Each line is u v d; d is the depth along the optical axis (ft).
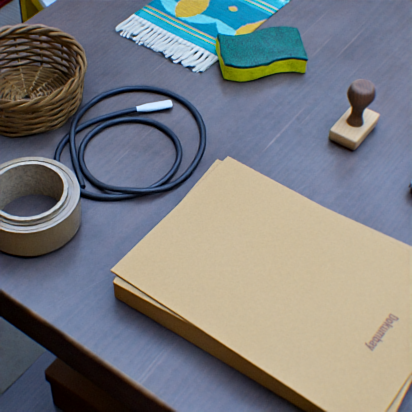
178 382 2.569
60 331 2.707
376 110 3.409
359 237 2.801
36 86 3.513
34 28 3.502
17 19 7.508
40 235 2.826
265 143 3.285
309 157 3.229
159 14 3.861
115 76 3.577
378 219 3.010
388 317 2.582
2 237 2.848
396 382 2.428
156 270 2.716
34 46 3.554
